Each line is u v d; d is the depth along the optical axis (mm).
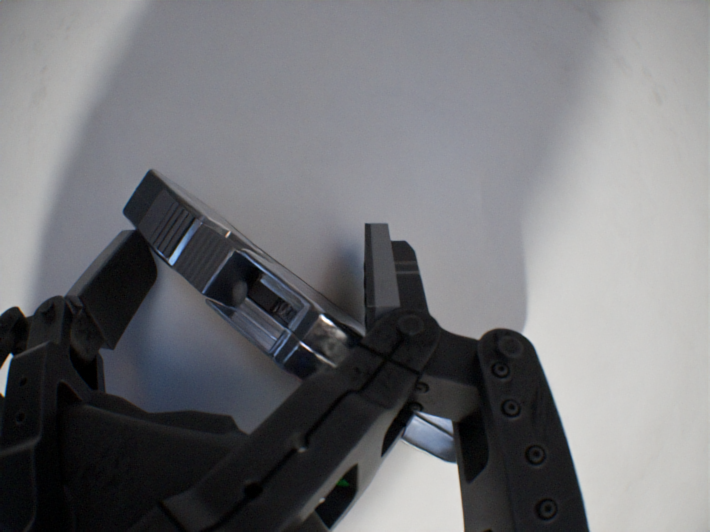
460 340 65
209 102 127
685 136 134
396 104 129
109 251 88
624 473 129
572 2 133
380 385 52
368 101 129
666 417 130
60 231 125
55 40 126
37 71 125
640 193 132
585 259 130
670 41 137
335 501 56
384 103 129
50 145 125
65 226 125
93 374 72
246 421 125
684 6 141
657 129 133
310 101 128
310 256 127
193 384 125
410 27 130
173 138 127
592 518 128
